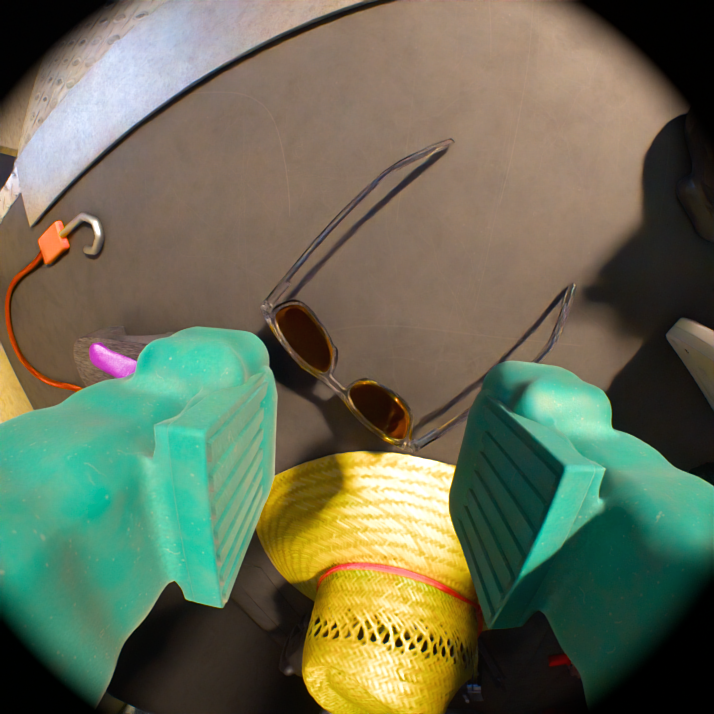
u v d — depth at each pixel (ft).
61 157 0.658
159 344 0.186
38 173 0.702
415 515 0.793
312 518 0.918
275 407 0.239
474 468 0.220
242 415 0.168
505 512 0.165
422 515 0.788
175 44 0.471
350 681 0.606
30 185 0.730
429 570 0.796
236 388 0.182
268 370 0.234
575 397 0.176
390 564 0.824
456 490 0.239
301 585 1.145
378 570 0.812
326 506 0.885
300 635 1.321
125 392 0.168
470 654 0.685
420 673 0.574
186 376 0.180
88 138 0.615
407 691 0.538
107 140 0.607
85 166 0.654
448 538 0.779
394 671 0.572
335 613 0.741
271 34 0.438
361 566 0.838
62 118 0.601
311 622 0.789
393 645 0.625
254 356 0.216
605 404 0.174
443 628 0.688
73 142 0.629
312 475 0.893
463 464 0.234
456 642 0.675
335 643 0.654
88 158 0.641
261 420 0.214
